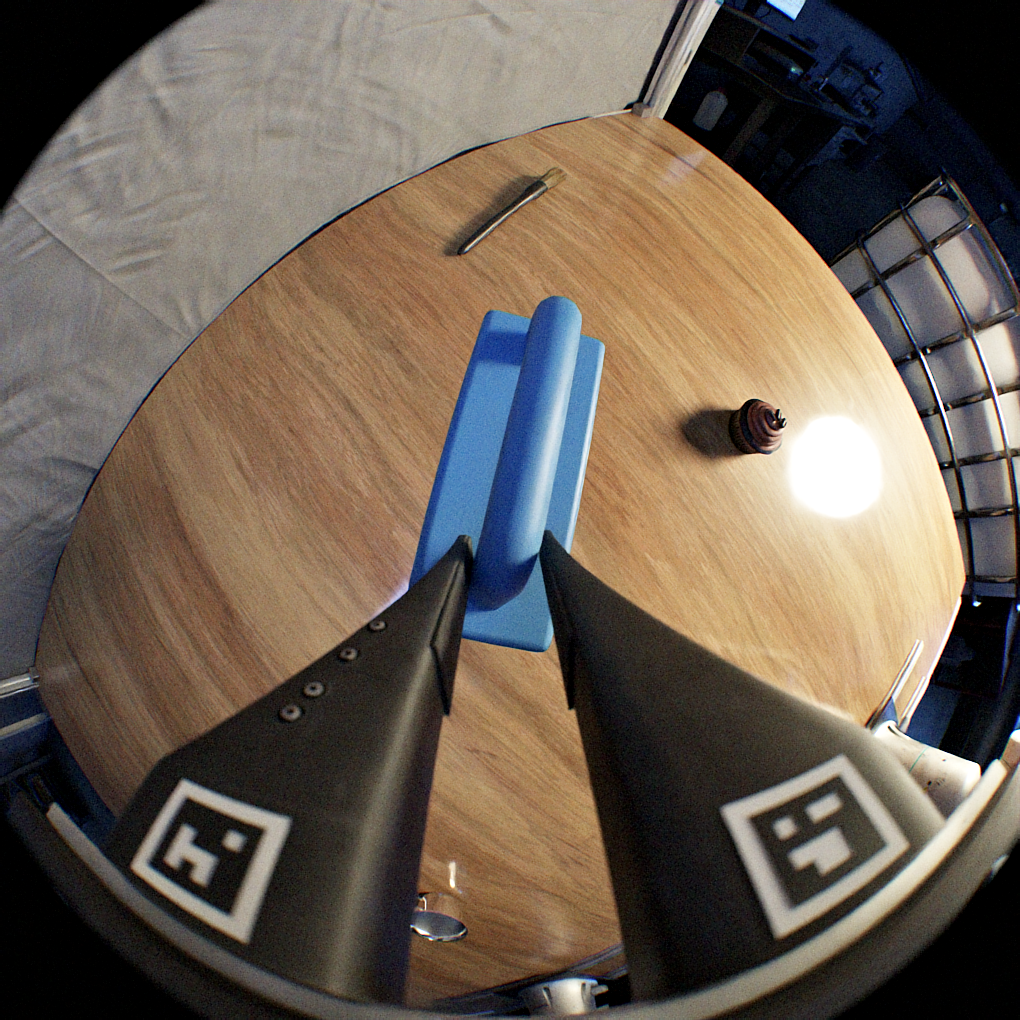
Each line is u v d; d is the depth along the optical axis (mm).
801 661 406
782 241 450
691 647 60
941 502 466
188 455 350
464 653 369
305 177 285
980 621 688
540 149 417
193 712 329
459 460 160
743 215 445
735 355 418
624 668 57
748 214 447
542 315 134
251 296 366
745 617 399
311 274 375
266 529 357
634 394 401
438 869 347
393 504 371
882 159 2138
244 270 339
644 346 406
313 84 161
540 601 158
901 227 402
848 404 438
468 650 370
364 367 376
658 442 400
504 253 398
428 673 65
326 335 374
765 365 423
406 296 384
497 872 353
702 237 429
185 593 340
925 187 249
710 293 422
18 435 140
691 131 844
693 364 411
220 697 337
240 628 347
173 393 350
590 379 177
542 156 415
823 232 1460
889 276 523
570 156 420
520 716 370
